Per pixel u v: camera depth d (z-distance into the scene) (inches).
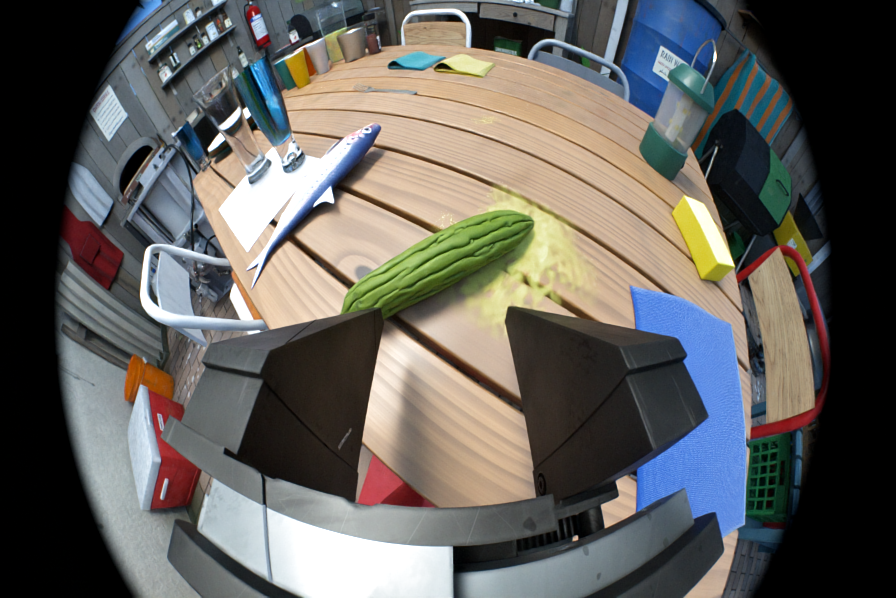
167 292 10.83
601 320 6.58
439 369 6.36
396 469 5.33
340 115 14.23
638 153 10.90
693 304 6.31
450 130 11.46
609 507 4.31
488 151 10.39
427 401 6.03
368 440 5.65
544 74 16.51
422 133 11.51
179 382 35.33
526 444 5.37
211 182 14.60
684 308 6.30
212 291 40.93
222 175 14.59
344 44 21.17
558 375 2.58
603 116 12.92
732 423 4.00
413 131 11.70
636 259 7.43
